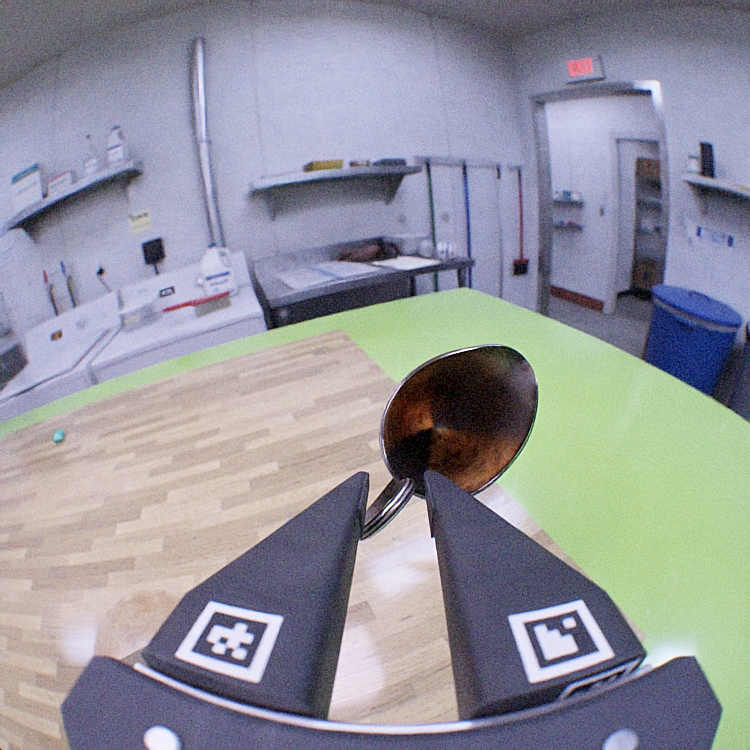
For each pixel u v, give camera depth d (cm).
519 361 14.6
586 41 103.8
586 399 46.2
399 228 194.7
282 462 41.8
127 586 23.5
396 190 168.9
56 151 84.3
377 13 119.1
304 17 107.4
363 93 146.7
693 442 32.1
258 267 166.0
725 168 75.3
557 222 339.4
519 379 14.7
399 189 183.5
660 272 146.1
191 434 48.7
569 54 122.3
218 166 136.1
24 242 95.0
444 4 113.0
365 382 58.3
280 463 41.6
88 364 89.2
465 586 6.6
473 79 164.1
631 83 99.2
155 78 94.4
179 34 84.6
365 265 154.3
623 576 20.8
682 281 132.9
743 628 8.3
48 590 19.2
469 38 145.8
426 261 150.4
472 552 8.0
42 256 105.3
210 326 102.7
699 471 27.6
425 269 143.4
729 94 44.1
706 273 115.0
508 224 228.1
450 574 7.5
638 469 31.6
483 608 5.6
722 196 85.8
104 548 27.4
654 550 21.7
